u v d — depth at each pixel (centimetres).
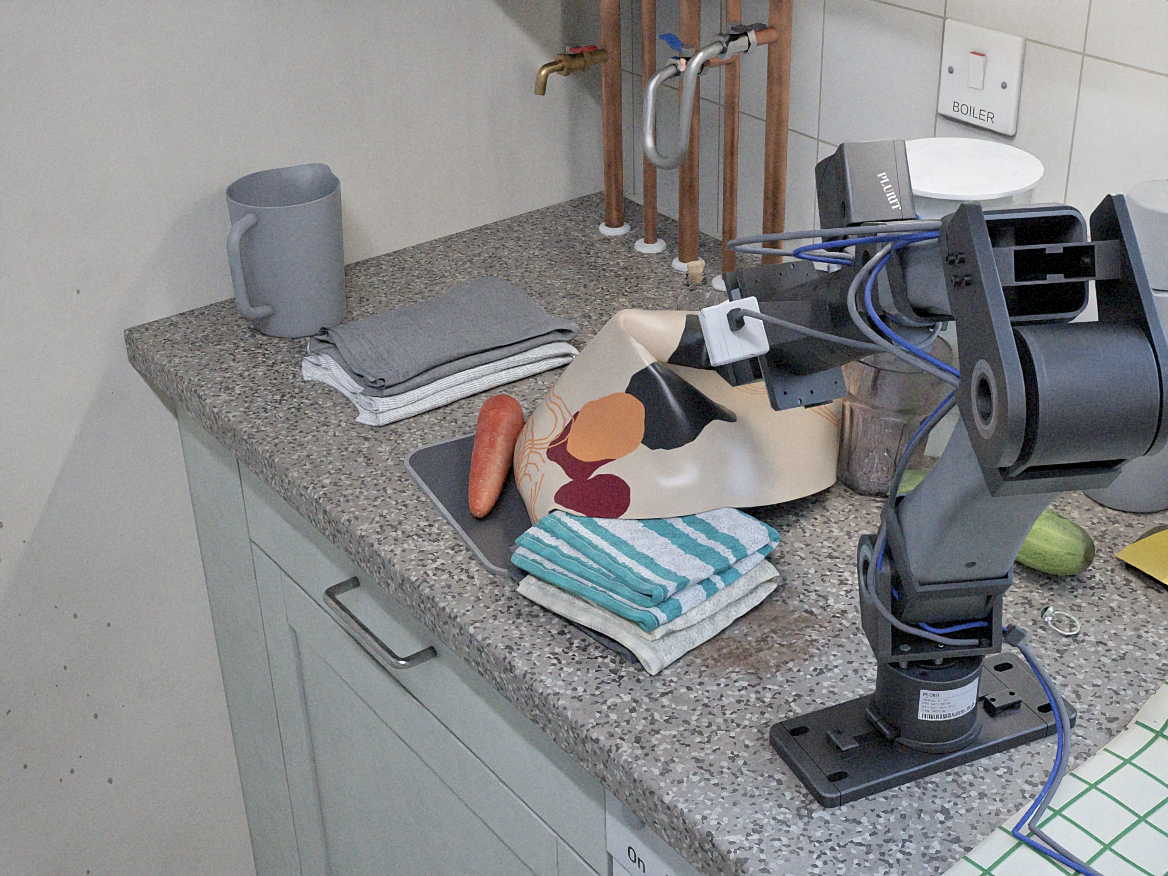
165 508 170.3
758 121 164.2
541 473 121.4
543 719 108.1
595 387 121.0
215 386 147.5
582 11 177.8
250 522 157.9
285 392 146.1
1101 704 104.3
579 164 186.0
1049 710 103.3
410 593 120.1
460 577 119.1
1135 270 73.1
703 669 108.7
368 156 168.5
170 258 159.4
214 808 190.6
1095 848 92.0
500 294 156.1
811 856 93.0
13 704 168.4
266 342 155.4
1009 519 86.0
